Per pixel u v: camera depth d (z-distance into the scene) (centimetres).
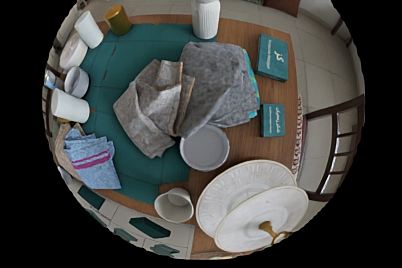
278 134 35.3
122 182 33.7
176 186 34.3
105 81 40.5
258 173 31.9
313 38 135.0
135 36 44.1
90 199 25.4
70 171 27.4
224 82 31.8
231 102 34.1
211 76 32.2
